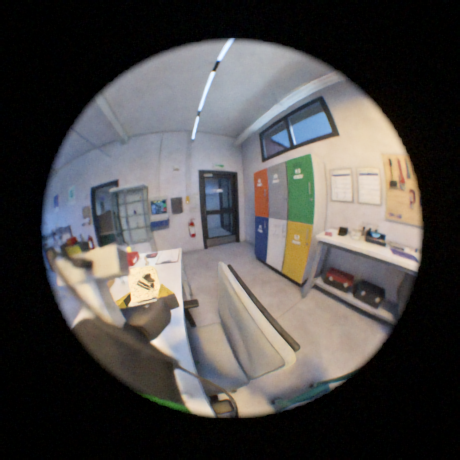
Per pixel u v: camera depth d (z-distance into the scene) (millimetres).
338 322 514
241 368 237
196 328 488
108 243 2574
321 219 1128
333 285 869
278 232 1568
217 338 422
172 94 751
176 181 2313
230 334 322
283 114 1236
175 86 592
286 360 75
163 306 98
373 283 470
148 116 1061
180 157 2204
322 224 1173
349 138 526
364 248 443
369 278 545
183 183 2400
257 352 132
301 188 1088
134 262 736
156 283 175
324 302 864
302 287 1251
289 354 82
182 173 2331
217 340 408
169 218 2419
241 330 222
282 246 1518
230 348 364
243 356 195
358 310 477
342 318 528
